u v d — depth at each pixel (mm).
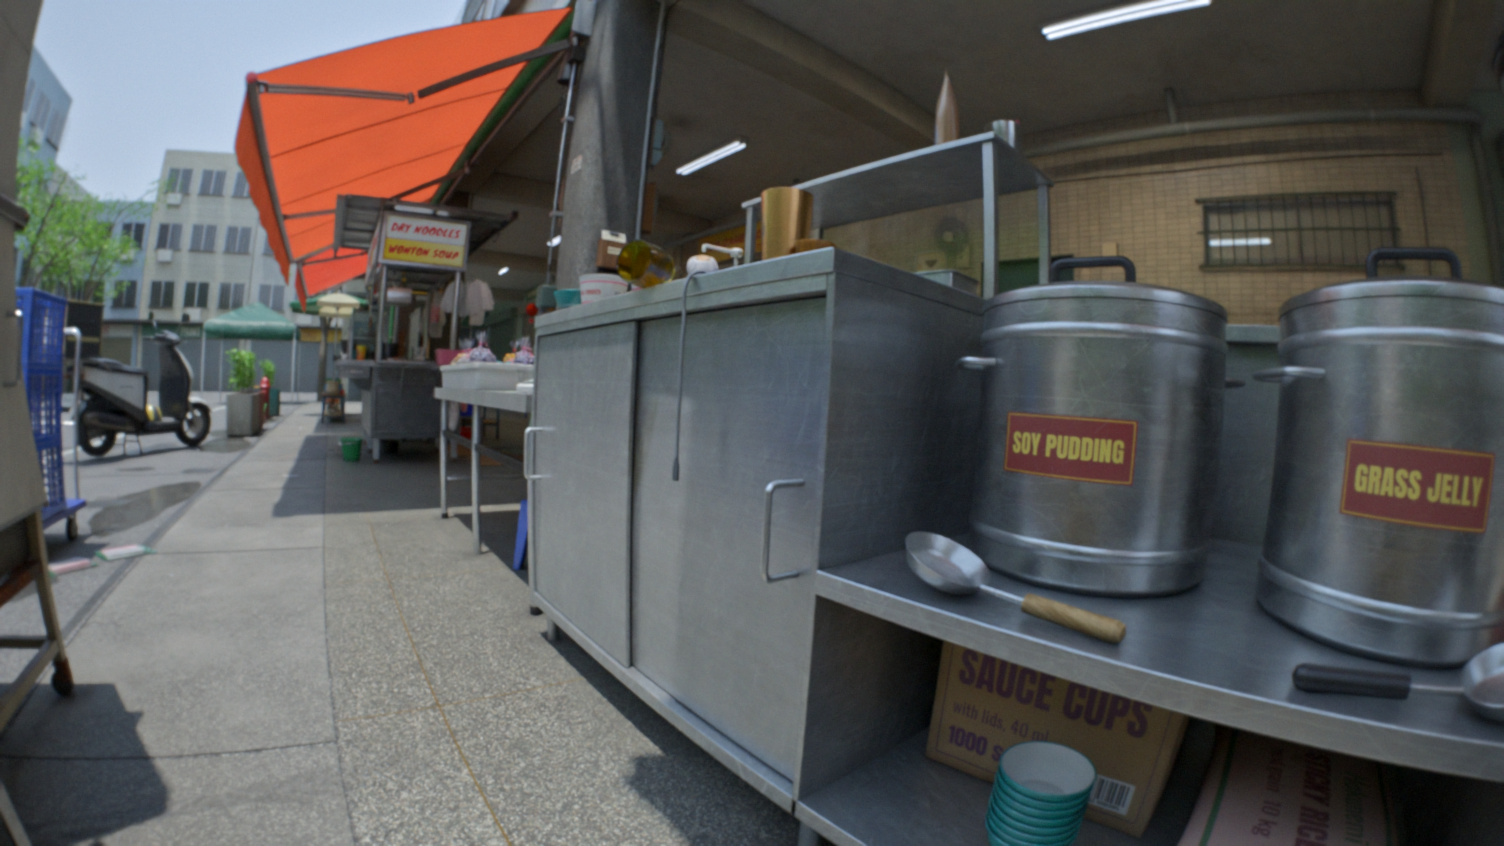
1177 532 555
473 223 4602
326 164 3443
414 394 4398
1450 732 199
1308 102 2880
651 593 1029
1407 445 320
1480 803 231
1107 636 451
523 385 1681
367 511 2639
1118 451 562
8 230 415
